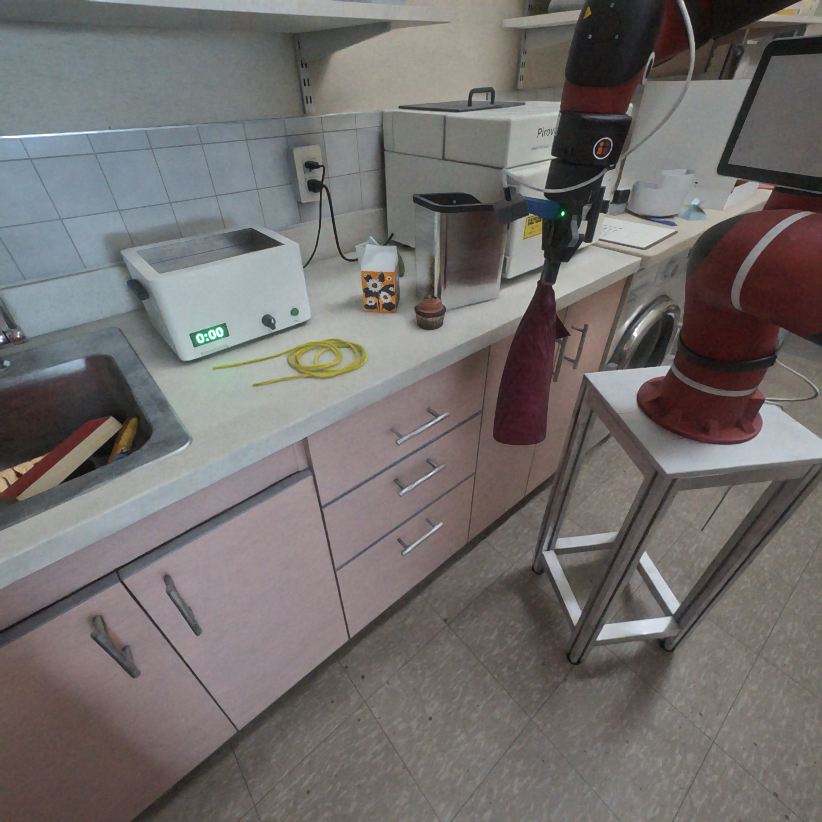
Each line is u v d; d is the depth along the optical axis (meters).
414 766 1.036
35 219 0.818
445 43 1.186
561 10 1.163
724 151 0.679
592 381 0.939
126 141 0.848
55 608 0.581
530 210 0.622
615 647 1.235
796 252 0.531
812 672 1.184
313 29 0.863
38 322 0.882
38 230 0.827
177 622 0.722
